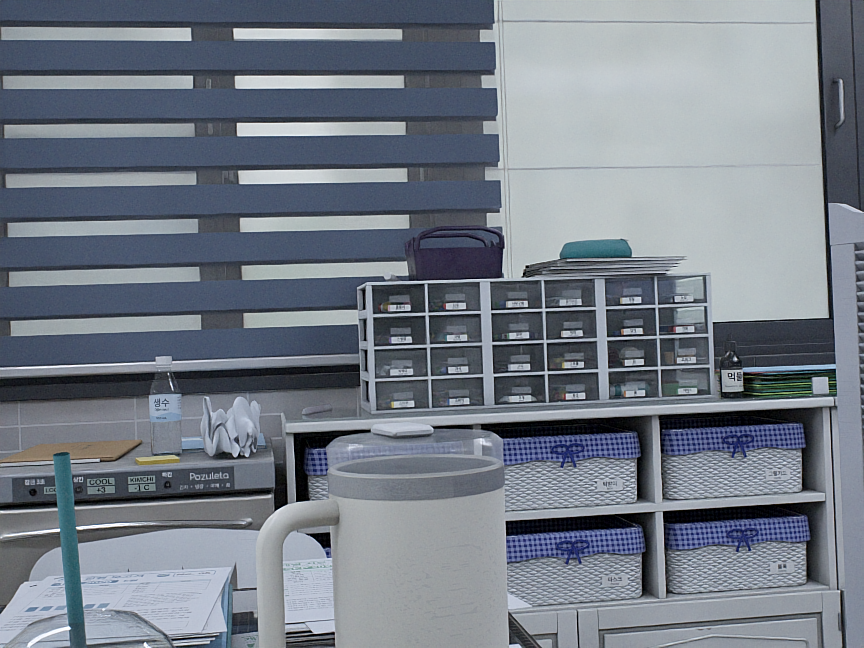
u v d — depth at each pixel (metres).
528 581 2.465
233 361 2.667
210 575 1.251
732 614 2.496
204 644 1.004
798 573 2.570
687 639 2.479
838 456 2.561
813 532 2.619
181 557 1.419
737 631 2.498
